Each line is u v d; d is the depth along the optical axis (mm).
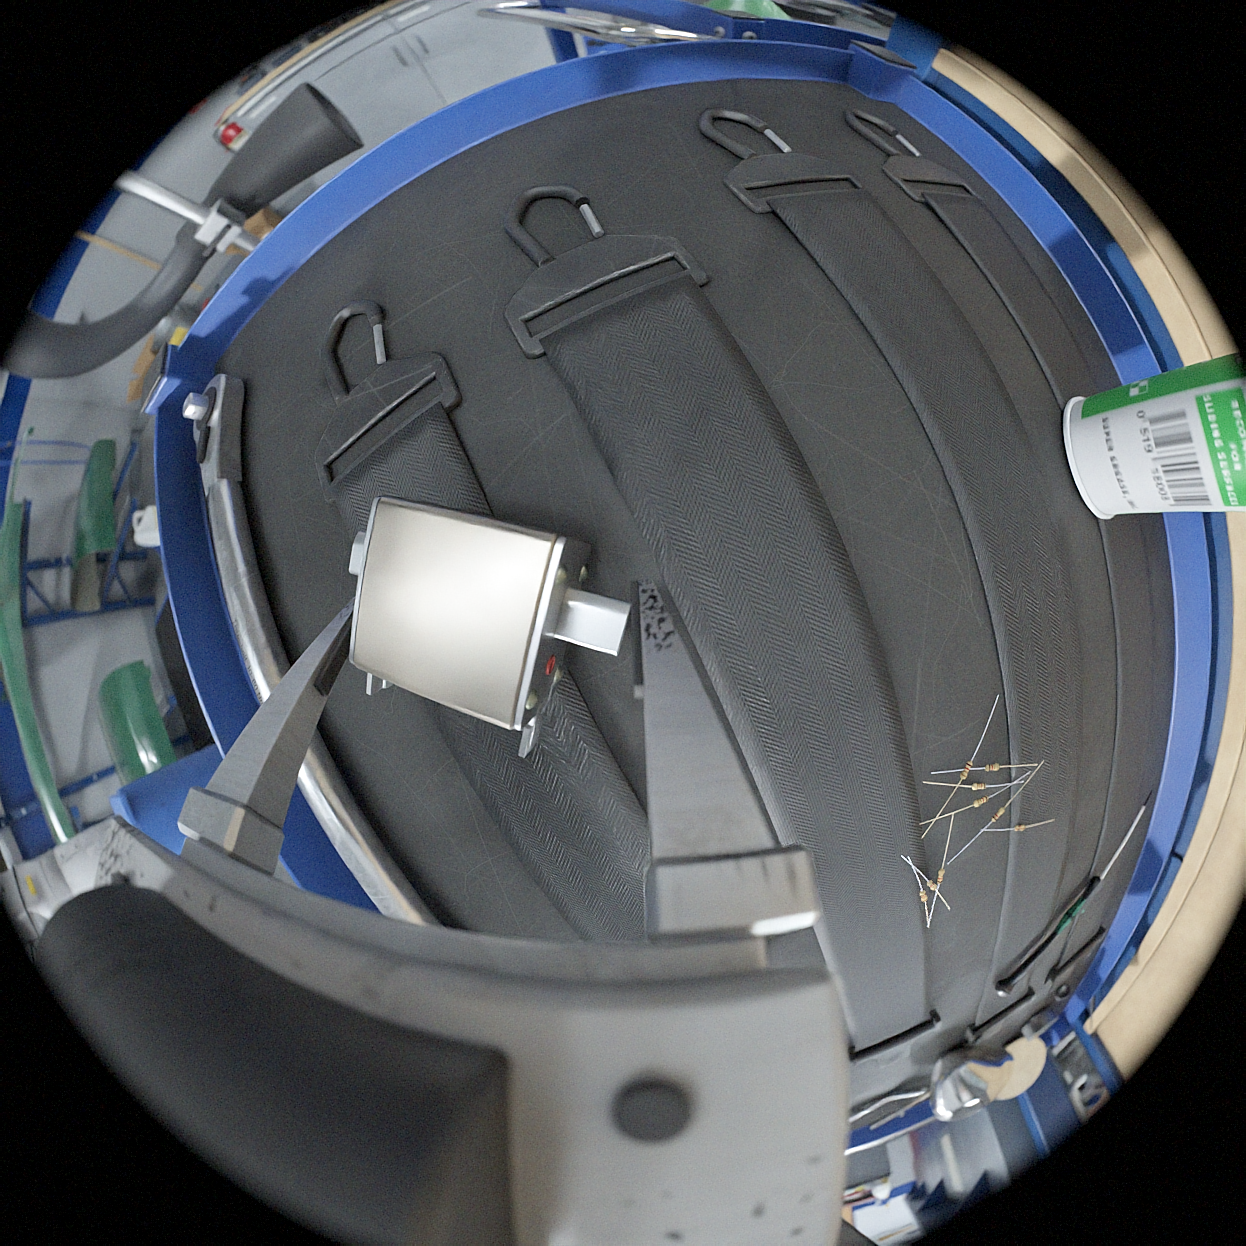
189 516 119
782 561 104
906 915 116
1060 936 109
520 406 107
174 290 171
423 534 83
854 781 110
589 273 95
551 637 94
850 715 108
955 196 63
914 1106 159
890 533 100
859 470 99
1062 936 109
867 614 103
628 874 124
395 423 112
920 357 88
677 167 85
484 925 139
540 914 133
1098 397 59
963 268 77
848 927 119
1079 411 70
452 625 85
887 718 106
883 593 103
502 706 87
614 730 118
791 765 112
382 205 97
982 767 106
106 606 897
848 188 77
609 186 90
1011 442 87
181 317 783
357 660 90
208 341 102
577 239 96
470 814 129
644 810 121
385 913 118
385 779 132
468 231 98
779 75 57
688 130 79
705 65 55
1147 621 81
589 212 89
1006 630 97
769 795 114
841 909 118
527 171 90
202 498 128
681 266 94
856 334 91
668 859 50
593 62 51
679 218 90
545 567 81
